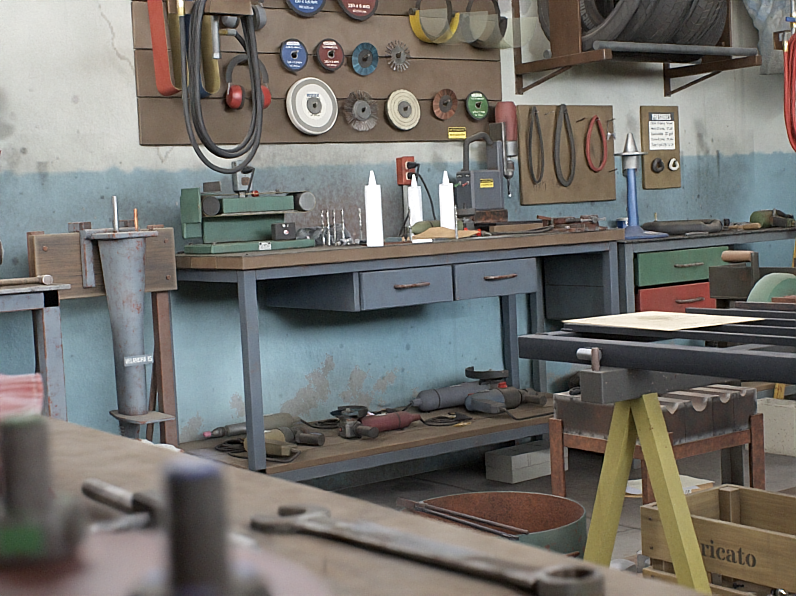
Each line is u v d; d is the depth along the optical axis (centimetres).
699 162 584.7
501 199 495.3
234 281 381.7
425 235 450.8
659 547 217.3
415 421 452.2
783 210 621.0
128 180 421.8
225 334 444.5
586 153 537.3
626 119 556.4
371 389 481.3
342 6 460.9
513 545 52.6
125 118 420.5
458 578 48.4
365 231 477.7
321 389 468.3
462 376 506.9
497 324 516.7
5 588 20.7
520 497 276.4
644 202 564.4
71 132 409.9
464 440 427.8
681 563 200.2
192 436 438.1
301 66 452.5
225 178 442.7
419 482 479.3
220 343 443.4
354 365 476.5
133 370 369.9
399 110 476.4
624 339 231.7
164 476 17.1
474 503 278.1
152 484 68.3
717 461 490.0
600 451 278.9
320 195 465.6
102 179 416.5
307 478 391.9
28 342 403.6
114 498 60.1
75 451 79.3
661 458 202.4
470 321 508.5
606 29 482.2
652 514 218.0
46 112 404.9
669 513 201.4
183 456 75.9
